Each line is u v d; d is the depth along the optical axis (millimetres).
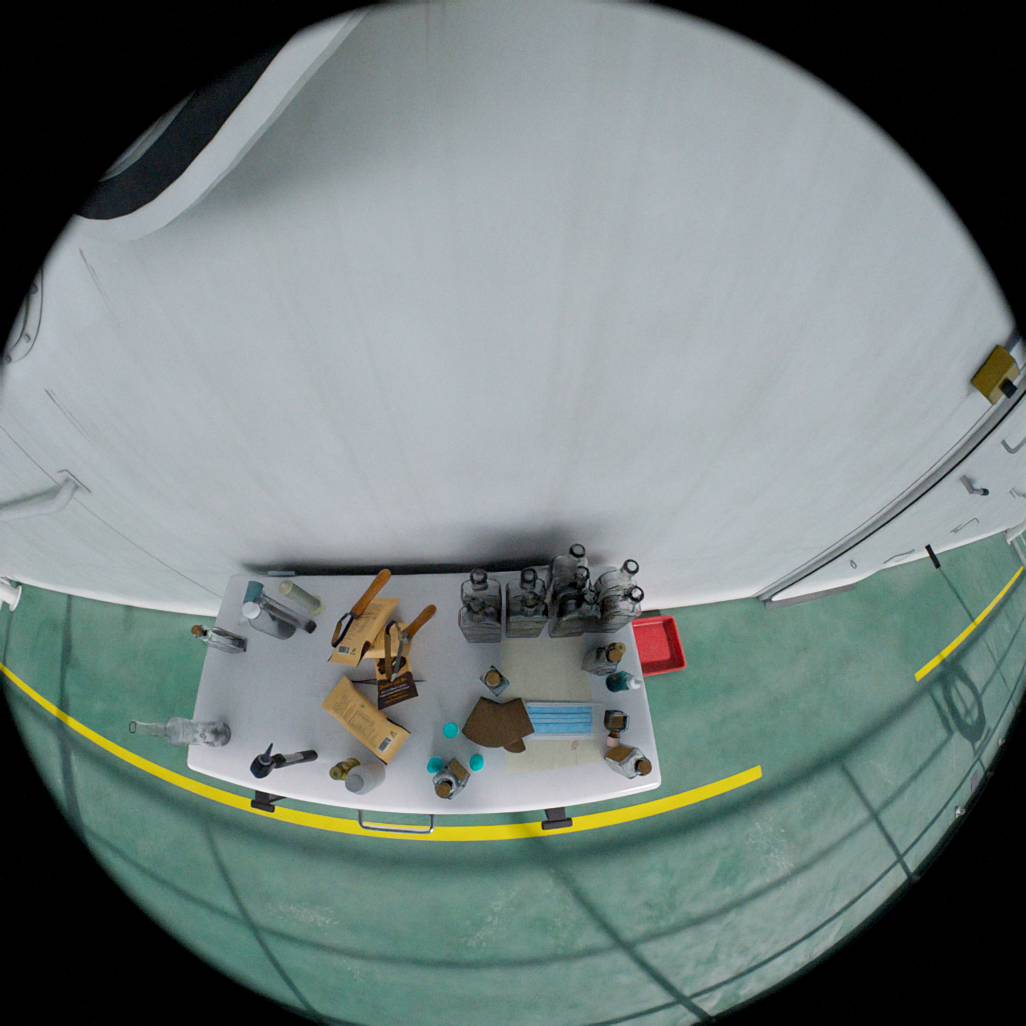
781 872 603
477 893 657
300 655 551
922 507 586
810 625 1218
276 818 709
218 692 478
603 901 639
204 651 1011
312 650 560
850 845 584
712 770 892
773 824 733
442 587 660
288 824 707
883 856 481
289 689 509
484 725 505
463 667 568
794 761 870
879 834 562
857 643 1147
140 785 600
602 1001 374
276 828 688
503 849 753
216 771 387
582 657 589
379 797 422
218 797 694
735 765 894
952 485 484
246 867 565
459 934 558
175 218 75
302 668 537
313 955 410
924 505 576
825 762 842
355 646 496
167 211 69
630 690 553
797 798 777
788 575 1081
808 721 959
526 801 438
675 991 360
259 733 450
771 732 953
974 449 357
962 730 701
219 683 489
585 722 517
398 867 686
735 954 418
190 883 435
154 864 414
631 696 547
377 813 788
